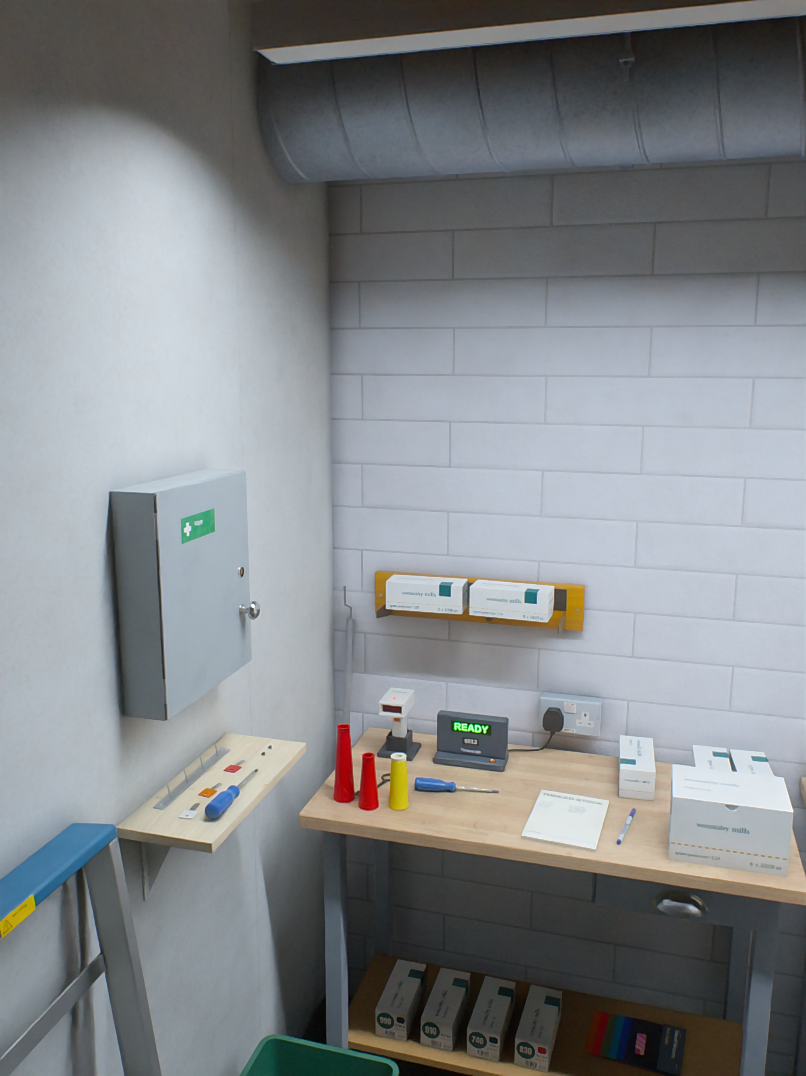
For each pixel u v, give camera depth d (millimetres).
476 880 2357
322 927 2380
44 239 1171
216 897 1764
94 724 1339
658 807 1923
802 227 1862
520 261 2032
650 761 1988
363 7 1242
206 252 1582
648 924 2244
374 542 2259
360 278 2143
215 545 1507
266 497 1884
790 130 1550
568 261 2004
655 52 1531
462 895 2376
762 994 1721
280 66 1719
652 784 1943
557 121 1617
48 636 1225
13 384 1131
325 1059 1816
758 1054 1746
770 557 2002
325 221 2115
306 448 2082
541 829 1817
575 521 2108
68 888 1301
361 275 2141
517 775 2069
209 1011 1763
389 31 1238
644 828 1836
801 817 2090
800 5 1128
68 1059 1324
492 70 1608
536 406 2083
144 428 1424
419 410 2163
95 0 1245
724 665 2076
